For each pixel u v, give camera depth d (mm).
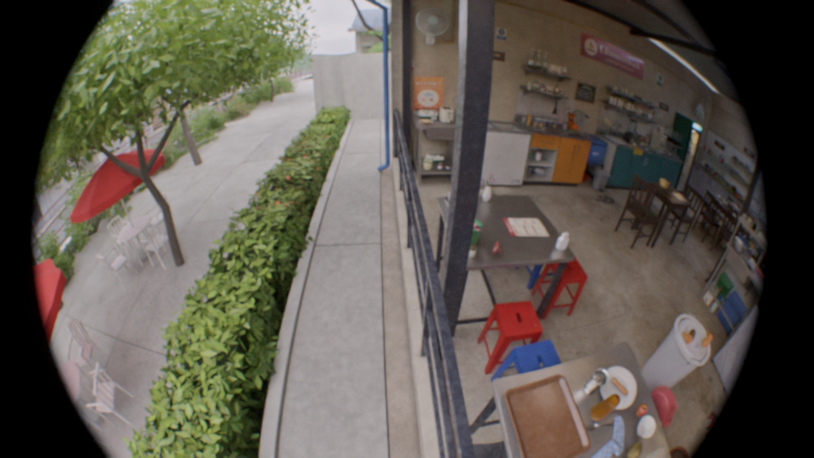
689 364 978
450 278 1426
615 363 969
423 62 3461
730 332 1351
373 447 1363
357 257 2782
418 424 1455
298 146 4390
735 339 947
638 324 1898
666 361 1206
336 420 1503
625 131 4025
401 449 1352
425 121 3588
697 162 4201
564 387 924
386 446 1371
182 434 914
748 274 1071
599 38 3017
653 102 3578
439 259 2502
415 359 1662
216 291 1753
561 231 3105
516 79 3605
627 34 2838
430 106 3853
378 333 2078
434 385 1279
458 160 1069
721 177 3436
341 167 4558
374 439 1408
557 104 3814
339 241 2986
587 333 1934
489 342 1978
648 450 542
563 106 3829
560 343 1899
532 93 3725
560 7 2797
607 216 3401
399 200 3214
